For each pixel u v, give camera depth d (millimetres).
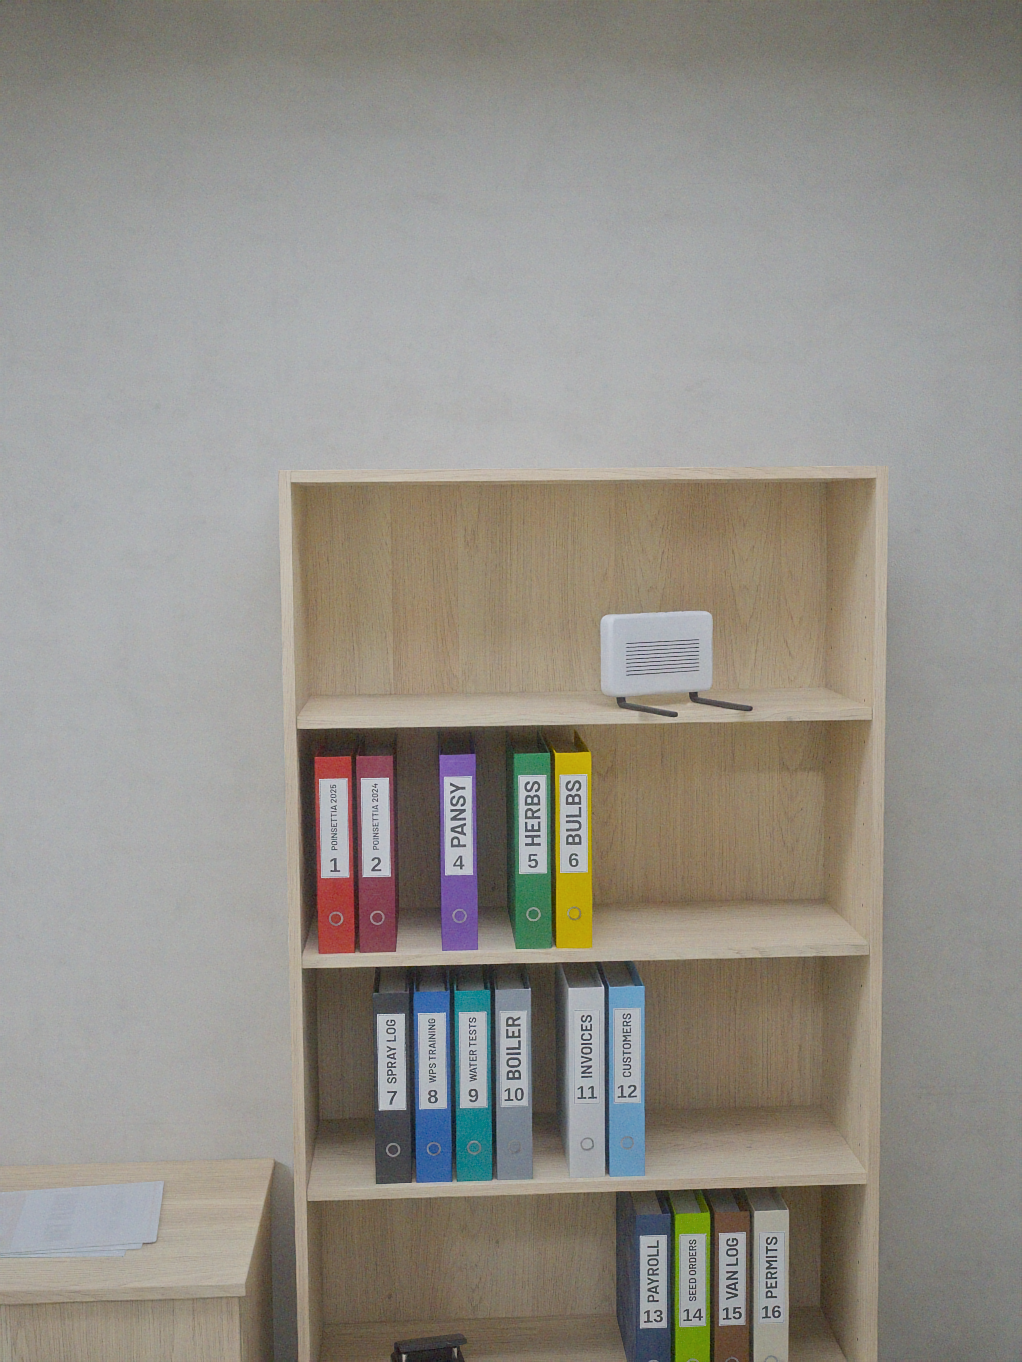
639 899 2788
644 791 2771
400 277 2688
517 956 2483
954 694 2805
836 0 2684
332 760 2452
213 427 2694
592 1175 2535
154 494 2699
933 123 2712
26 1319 2357
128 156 2646
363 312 2690
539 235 2694
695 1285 2561
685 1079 2822
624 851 2779
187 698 2734
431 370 2705
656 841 2780
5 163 2637
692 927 2618
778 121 2698
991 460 2770
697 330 2722
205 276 2671
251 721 2743
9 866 2744
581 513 2721
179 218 2660
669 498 2726
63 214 2649
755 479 2473
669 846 2782
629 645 2489
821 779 2785
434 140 2670
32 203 2645
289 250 2674
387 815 2464
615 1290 2851
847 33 2690
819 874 2801
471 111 2669
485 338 2705
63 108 2634
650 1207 2616
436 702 2600
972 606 2792
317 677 2722
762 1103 2834
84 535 2699
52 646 2714
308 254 2676
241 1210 2601
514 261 2696
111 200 2651
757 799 2783
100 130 2640
